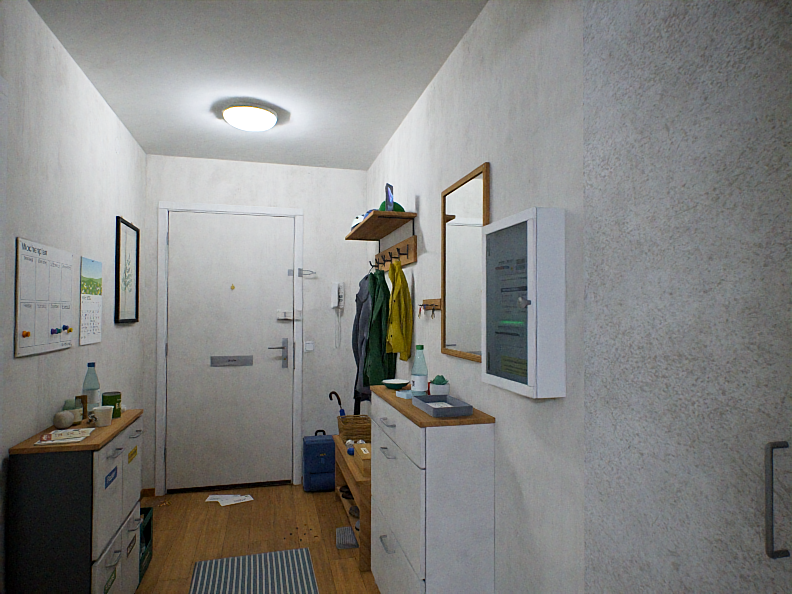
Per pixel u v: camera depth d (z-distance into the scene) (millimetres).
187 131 3088
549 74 1389
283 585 2367
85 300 2367
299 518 3142
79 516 1702
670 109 944
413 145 2690
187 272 3593
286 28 1958
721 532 832
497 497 1681
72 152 2207
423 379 1953
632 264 1039
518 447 1544
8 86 1661
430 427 1645
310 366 3802
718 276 841
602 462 1127
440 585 1645
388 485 2059
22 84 1755
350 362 3880
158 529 2977
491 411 1731
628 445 1047
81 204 2318
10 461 1654
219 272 3648
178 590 2329
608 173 1115
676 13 932
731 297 817
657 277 973
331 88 2484
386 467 2096
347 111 2770
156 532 2937
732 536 812
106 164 2671
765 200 762
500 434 1663
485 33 1804
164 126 3005
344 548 2743
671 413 936
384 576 2115
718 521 837
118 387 2920
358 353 3368
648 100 999
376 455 2288
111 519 1876
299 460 3760
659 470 964
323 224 3845
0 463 1609
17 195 1726
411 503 1732
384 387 2360
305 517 3158
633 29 1042
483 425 1693
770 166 755
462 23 1920
